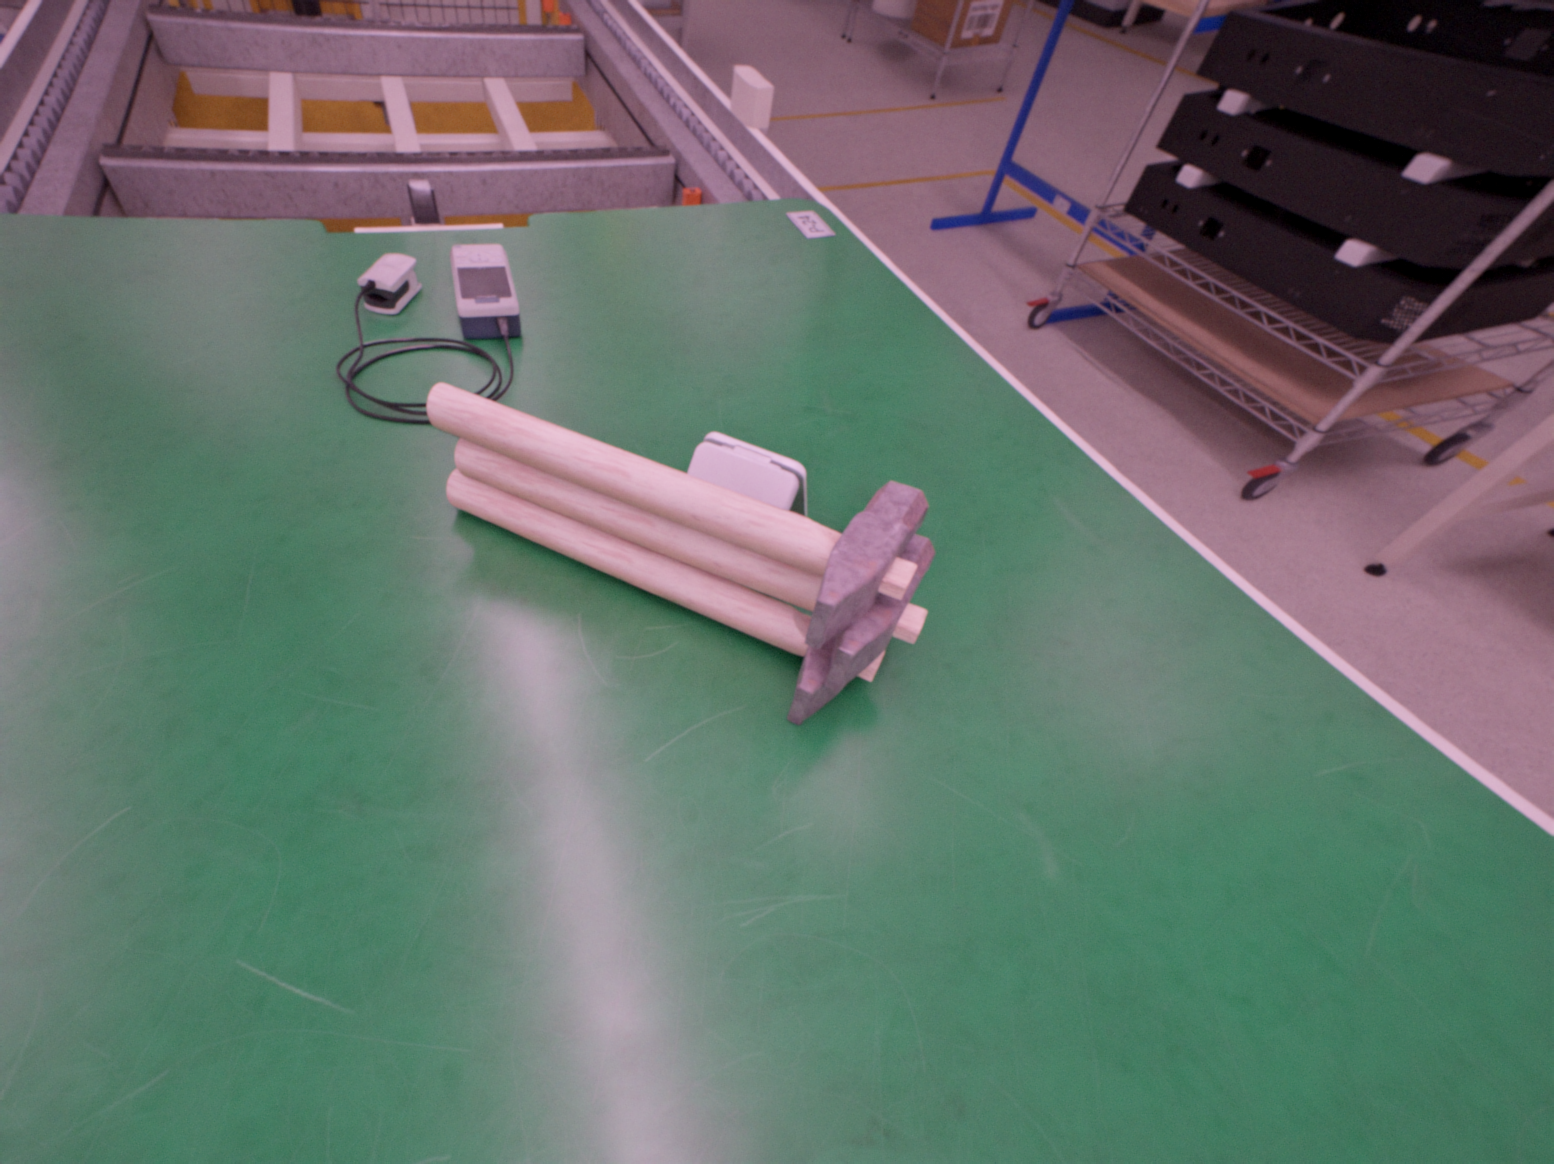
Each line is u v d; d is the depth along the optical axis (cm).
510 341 63.0
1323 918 33.0
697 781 36.2
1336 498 190.8
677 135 107.8
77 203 85.3
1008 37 461.8
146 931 30.7
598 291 69.4
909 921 32.1
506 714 38.4
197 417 53.8
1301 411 180.6
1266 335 202.7
